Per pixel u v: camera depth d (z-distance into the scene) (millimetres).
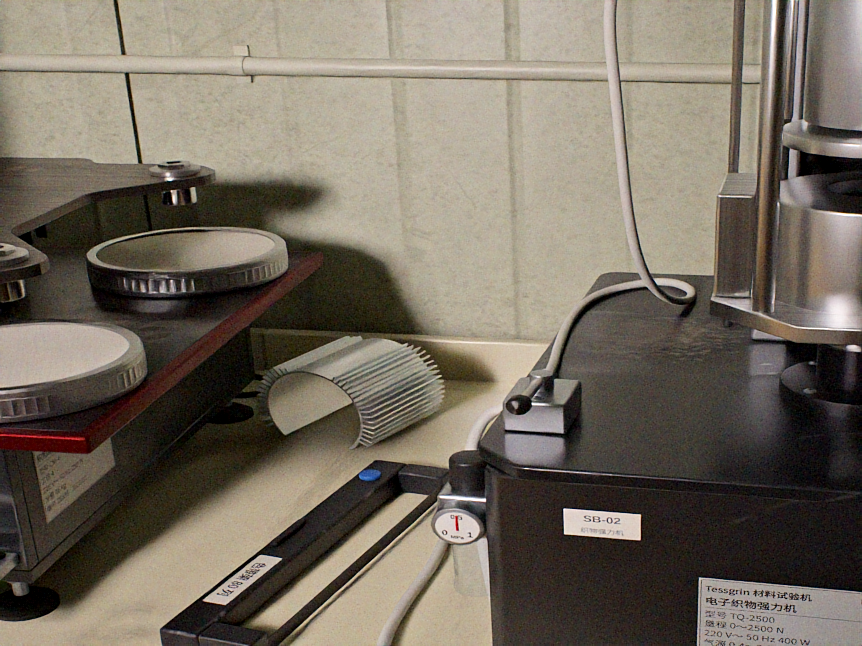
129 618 943
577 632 756
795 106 812
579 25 1195
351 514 1047
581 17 1191
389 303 1355
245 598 927
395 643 901
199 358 995
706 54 1181
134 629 929
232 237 1211
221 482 1148
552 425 747
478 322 1342
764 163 693
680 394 800
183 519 1085
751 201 728
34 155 1371
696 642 739
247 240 1200
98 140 1347
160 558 1024
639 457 717
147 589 980
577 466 709
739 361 848
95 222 1389
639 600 737
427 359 1354
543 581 746
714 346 876
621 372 837
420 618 930
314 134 1294
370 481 1092
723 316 749
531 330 1333
